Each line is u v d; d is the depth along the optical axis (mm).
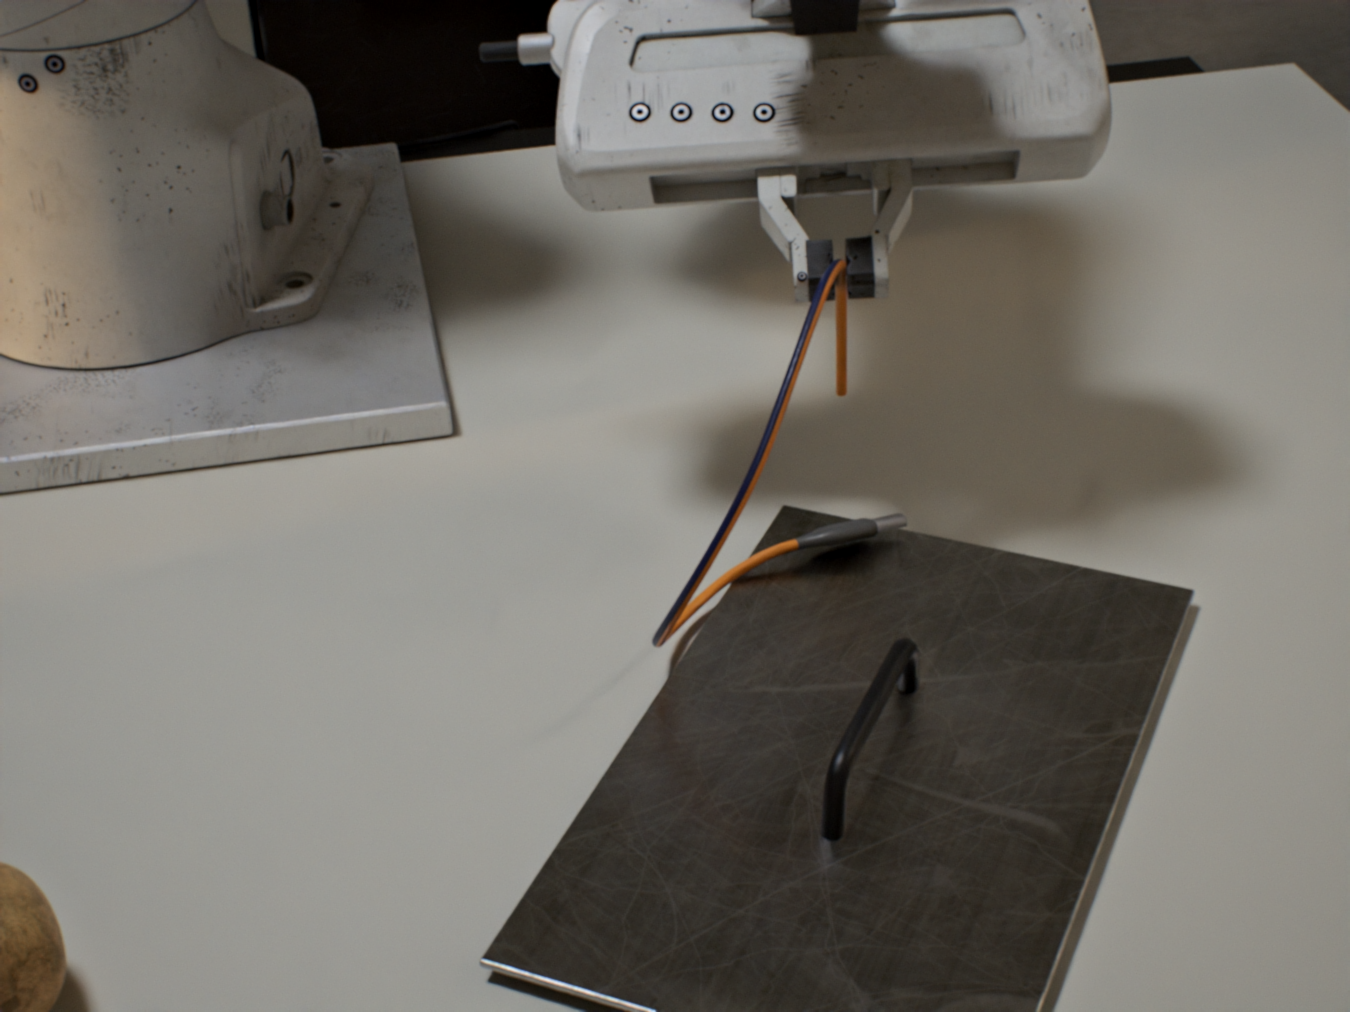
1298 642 771
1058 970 644
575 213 1079
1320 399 908
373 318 960
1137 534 830
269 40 2024
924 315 980
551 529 847
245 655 786
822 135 766
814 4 758
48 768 737
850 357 951
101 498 877
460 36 2055
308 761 736
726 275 1019
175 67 897
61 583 828
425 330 949
